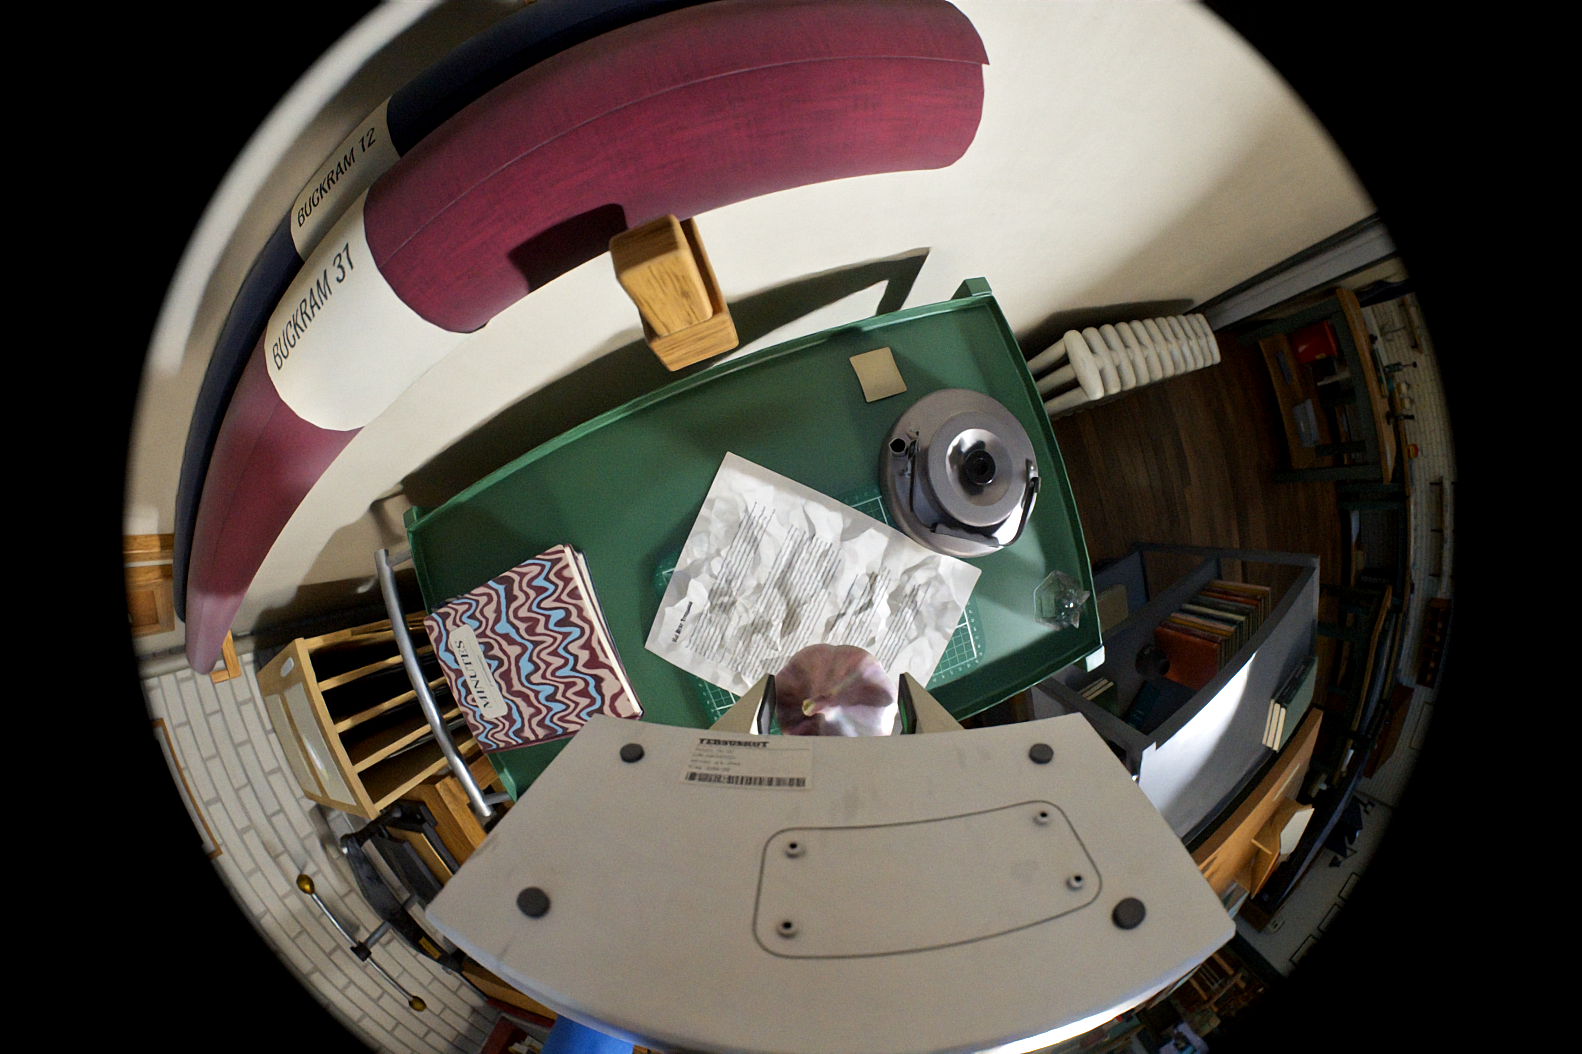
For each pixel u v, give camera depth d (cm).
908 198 26.7
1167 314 77.6
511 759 38.2
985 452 31.1
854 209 27.3
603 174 5.3
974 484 32.4
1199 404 118.0
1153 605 70.4
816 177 7.6
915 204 27.7
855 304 46.4
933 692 37.4
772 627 37.0
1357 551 96.8
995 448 31.6
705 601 37.0
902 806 6.4
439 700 89.0
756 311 41.2
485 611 34.1
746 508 36.9
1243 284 48.5
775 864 5.3
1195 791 37.5
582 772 7.3
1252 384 116.6
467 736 74.3
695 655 37.1
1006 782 6.5
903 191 25.6
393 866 43.2
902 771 7.4
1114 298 60.4
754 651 37.0
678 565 36.9
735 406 36.9
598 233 6.9
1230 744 37.2
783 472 37.0
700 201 7.2
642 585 37.4
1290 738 38.2
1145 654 69.1
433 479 43.3
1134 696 71.9
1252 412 117.1
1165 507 119.5
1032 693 70.3
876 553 36.7
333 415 6.1
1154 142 14.5
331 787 33.2
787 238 29.5
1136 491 119.6
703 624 37.1
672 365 10.9
